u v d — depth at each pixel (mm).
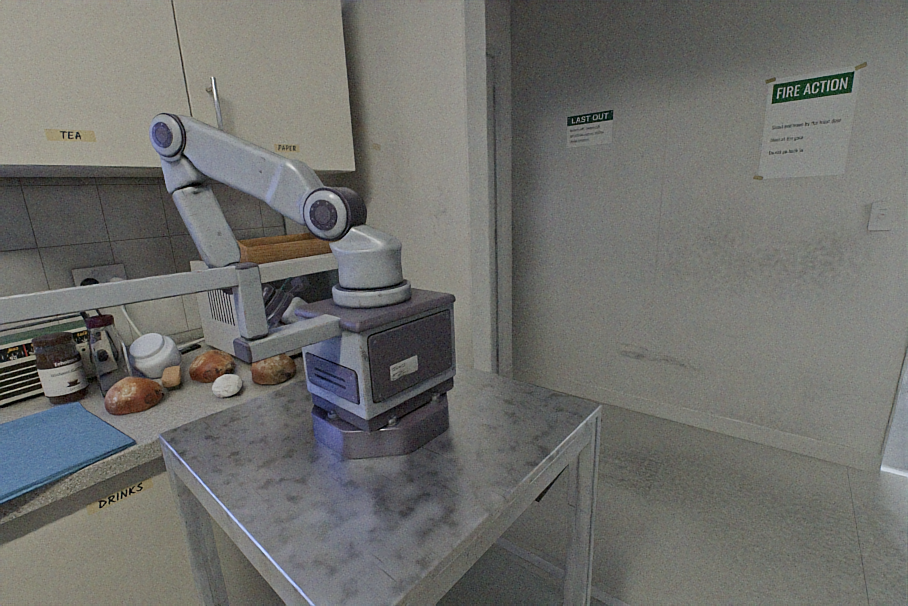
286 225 1546
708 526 1656
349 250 616
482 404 769
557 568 1503
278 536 483
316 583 421
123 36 885
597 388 2670
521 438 656
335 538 477
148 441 762
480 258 1400
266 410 784
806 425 2034
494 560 1551
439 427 672
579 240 2546
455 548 460
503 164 2646
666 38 2049
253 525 502
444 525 489
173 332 1306
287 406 796
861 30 1640
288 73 1176
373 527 491
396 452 625
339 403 629
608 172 2356
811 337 1950
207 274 457
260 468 611
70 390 919
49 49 800
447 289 1456
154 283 426
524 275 2837
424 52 1303
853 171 1742
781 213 1921
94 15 844
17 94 775
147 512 791
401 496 540
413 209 1474
